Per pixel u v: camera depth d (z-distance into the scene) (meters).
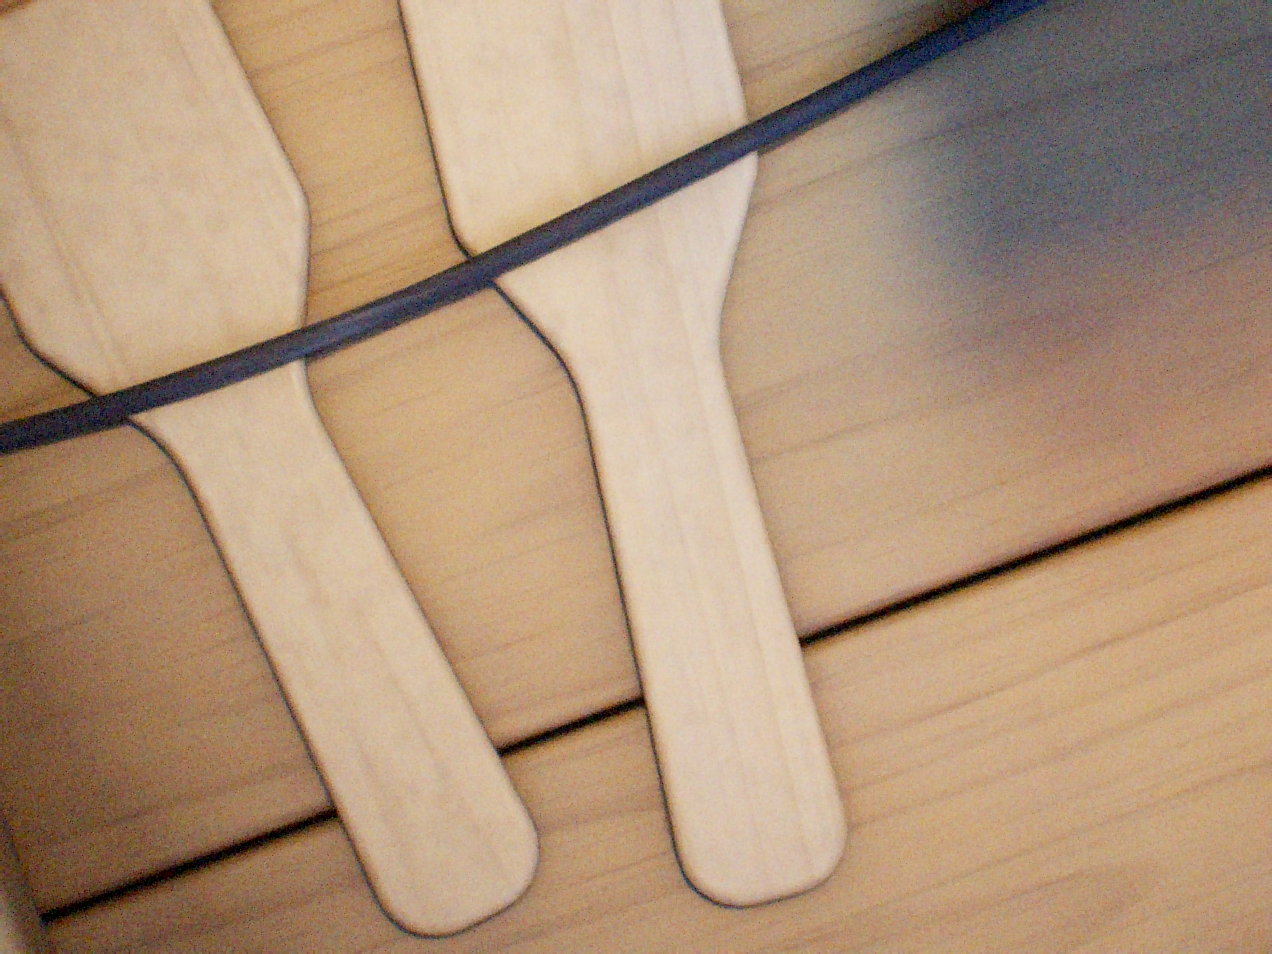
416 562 0.406
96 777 0.404
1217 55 0.412
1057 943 0.402
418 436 0.408
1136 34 0.413
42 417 0.404
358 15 0.413
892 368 0.409
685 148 0.407
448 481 0.407
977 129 0.411
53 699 0.405
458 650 0.405
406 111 0.412
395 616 0.402
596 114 0.408
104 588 0.406
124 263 0.406
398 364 0.409
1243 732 0.404
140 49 0.408
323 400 0.408
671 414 0.404
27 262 0.406
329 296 0.409
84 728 0.404
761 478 0.407
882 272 0.410
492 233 0.406
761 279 0.410
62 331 0.405
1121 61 0.412
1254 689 0.405
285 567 0.402
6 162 0.407
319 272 0.410
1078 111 0.412
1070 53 0.412
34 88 0.408
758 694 0.401
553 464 0.407
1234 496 0.408
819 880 0.399
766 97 0.412
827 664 0.405
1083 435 0.408
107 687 0.405
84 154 0.407
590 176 0.407
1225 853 0.403
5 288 0.406
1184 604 0.406
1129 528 0.408
